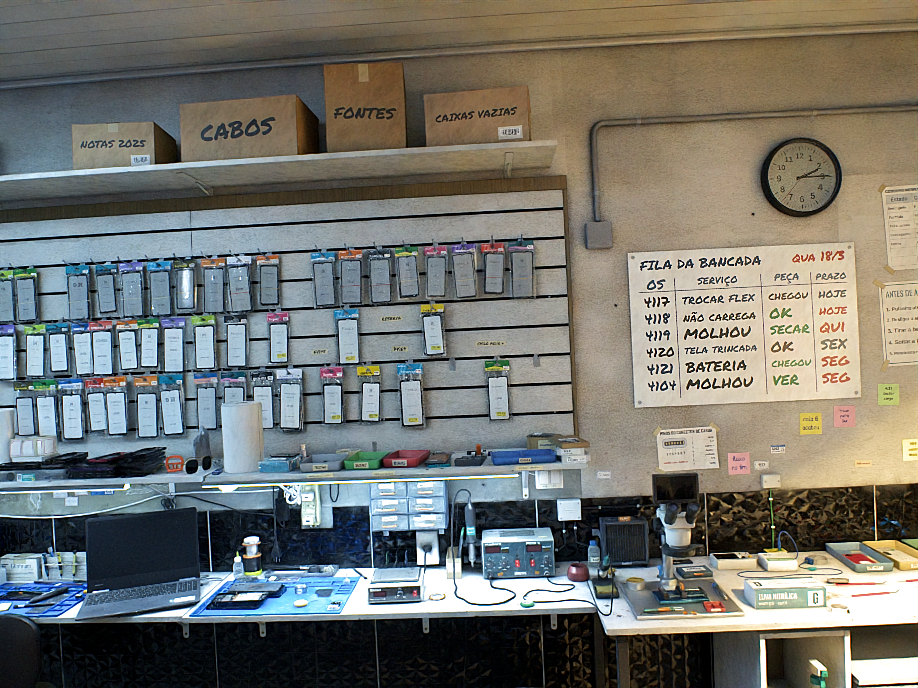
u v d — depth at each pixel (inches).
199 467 92.56
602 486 97.87
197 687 100.20
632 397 97.67
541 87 98.16
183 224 99.74
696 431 97.19
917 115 95.84
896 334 95.99
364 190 98.45
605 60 97.75
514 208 97.65
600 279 97.84
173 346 99.43
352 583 92.41
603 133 97.78
